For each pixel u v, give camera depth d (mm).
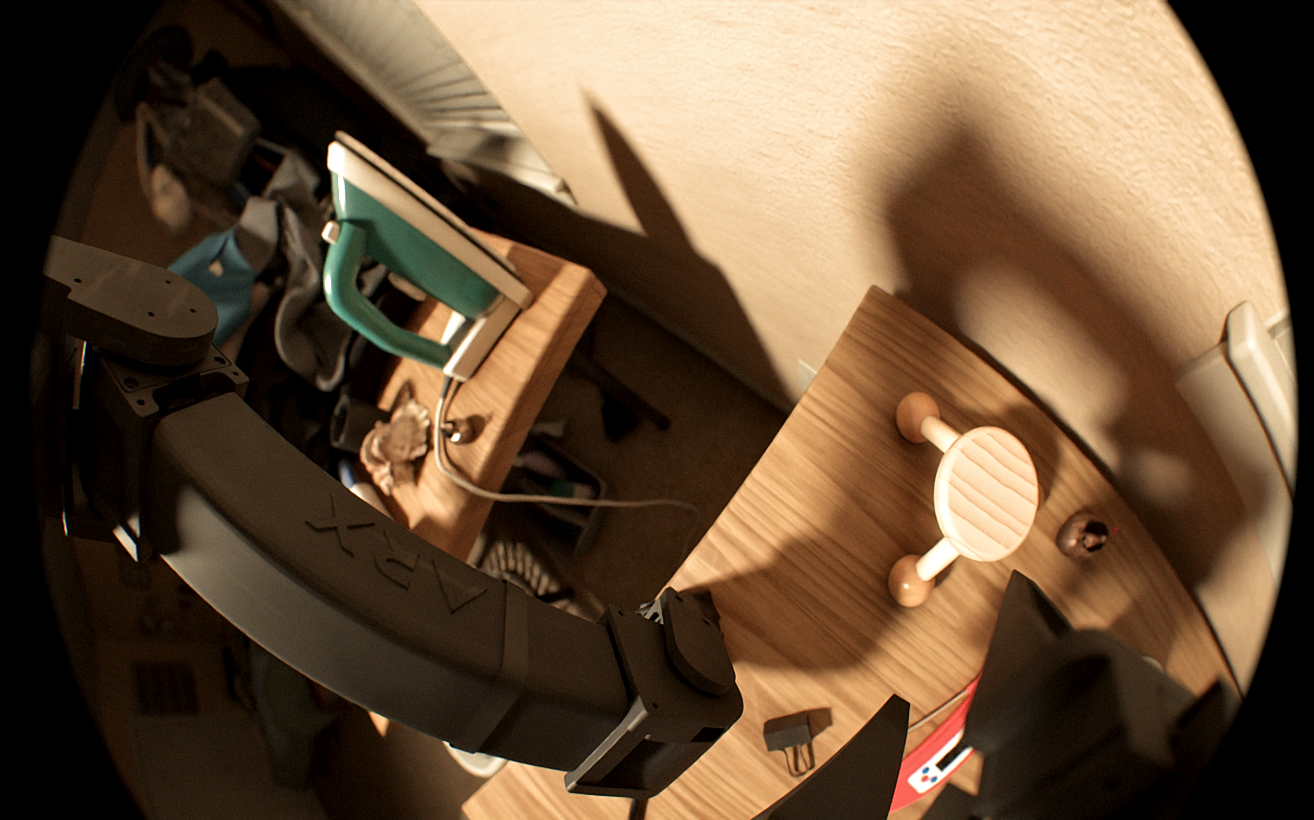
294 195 356
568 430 1245
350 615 70
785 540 243
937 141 139
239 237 300
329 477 96
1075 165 77
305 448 426
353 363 429
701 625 176
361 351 428
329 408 477
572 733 104
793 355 624
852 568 222
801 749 199
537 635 115
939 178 159
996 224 148
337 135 182
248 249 315
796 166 248
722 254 489
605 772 110
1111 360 121
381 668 76
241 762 1090
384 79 703
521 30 256
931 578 178
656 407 1147
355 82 734
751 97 211
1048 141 82
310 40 478
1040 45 50
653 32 198
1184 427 74
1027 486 133
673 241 566
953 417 215
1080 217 92
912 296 271
